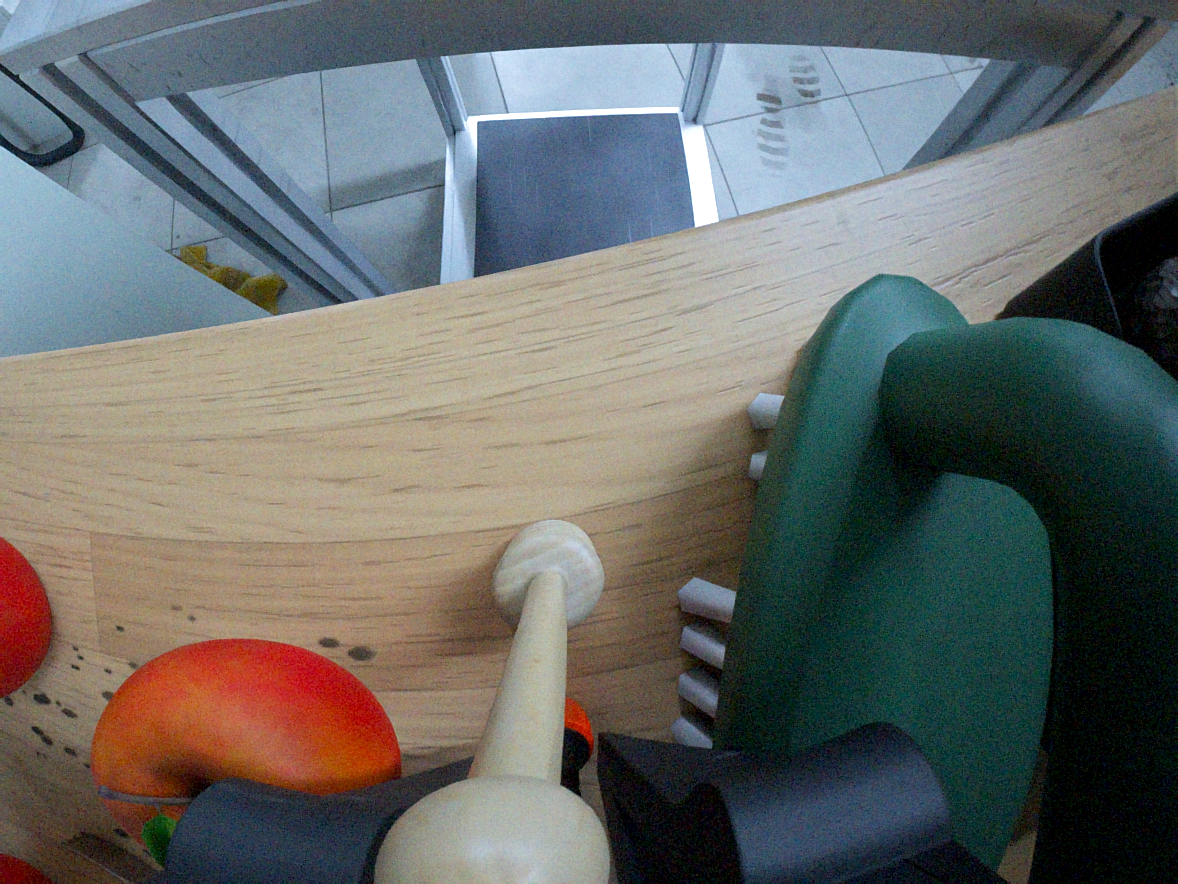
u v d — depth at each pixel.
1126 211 0.057
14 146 1.579
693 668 0.082
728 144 0.983
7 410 0.173
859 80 0.900
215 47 0.189
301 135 1.343
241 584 0.125
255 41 0.185
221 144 0.301
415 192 1.188
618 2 0.145
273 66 0.197
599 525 0.105
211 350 0.154
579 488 0.110
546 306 0.128
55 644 0.132
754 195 0.928
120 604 0.132
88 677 0.125
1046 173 0.077
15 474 0.162
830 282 0.103
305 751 0.065
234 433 0.142
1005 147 0.087
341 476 0.129
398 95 1.295
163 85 0.213
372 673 0.106
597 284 0.126
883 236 0.100
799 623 0.051
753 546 0.067
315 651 0.113
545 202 0.822
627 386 0.115
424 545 0.116
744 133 0.977
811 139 0.912
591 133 0.836
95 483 0.150
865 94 0.885
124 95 0.220
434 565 0.114
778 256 0.111
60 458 0.158
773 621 0.054
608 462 0.110
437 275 1.104
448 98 0.944
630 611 0.094
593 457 0.112
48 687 0.127
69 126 1.533
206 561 0.131
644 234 0.751
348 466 0.130
